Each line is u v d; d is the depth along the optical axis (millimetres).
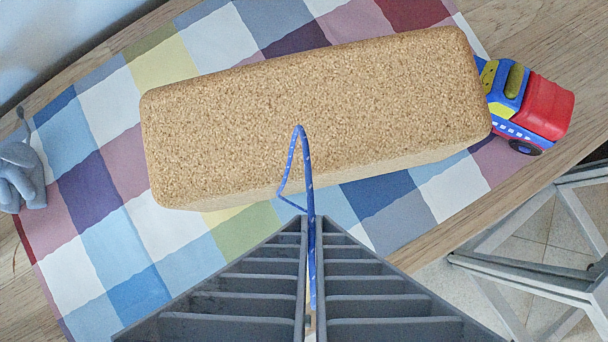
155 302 370
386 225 374
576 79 387
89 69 399
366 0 398
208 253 375
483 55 390
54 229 381
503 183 378
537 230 1175
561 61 390
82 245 379
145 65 397
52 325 372
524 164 378
